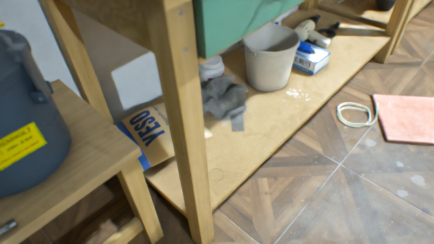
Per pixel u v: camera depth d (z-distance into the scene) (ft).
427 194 3.716
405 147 4.240
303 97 4.275
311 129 4.559
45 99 1.936
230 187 3.293
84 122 2.671
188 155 2.243
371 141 4.343
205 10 1.589
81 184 2.212
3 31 2.082
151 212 3.077
